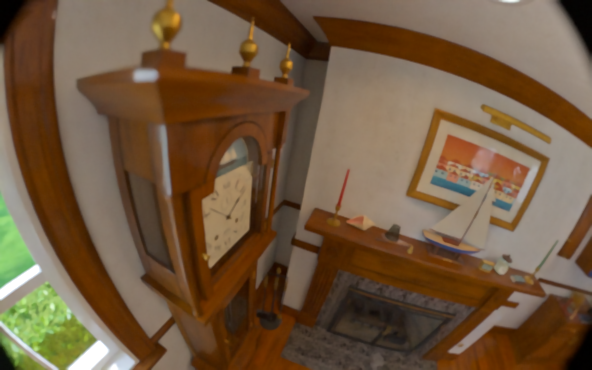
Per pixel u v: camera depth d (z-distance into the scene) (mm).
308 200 1353
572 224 662
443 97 842
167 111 250
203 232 460
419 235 1158
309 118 1635
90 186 383
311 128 1662
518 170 766
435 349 1405
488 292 1052
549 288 1191
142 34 372
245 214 773
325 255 1406
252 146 674
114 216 469
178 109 266
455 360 1426
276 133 699
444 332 1336
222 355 829
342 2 633
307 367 1450
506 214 868
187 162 356
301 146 1753
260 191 755
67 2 173
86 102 316
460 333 1246
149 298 653
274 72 1086
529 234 842
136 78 192
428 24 595
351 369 1444
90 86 243
